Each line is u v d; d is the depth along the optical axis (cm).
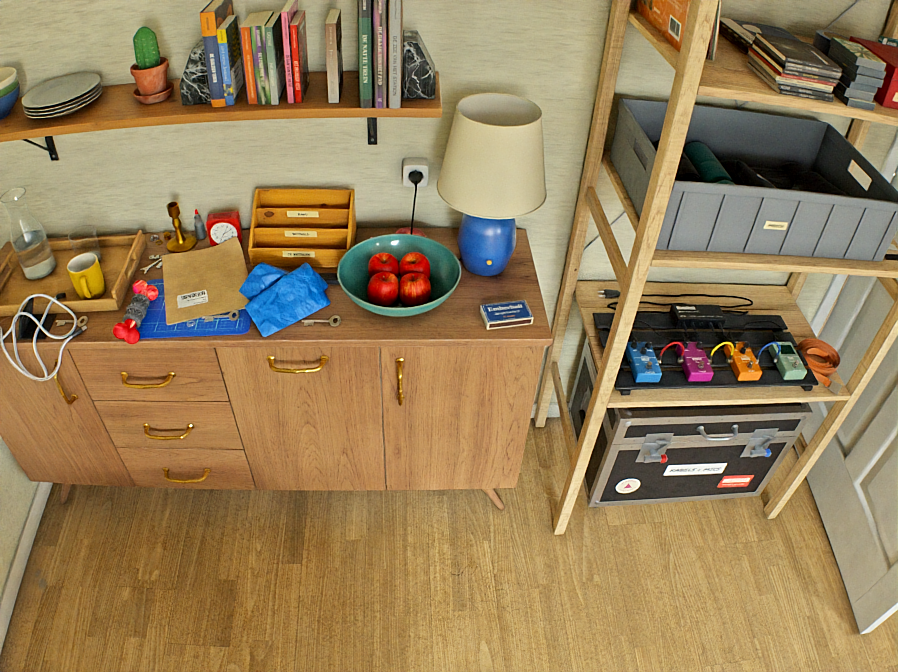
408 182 166.4
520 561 198.8
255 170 165.4
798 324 187.9
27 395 155.5
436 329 151.1
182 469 180.3
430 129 160.9
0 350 143.6
